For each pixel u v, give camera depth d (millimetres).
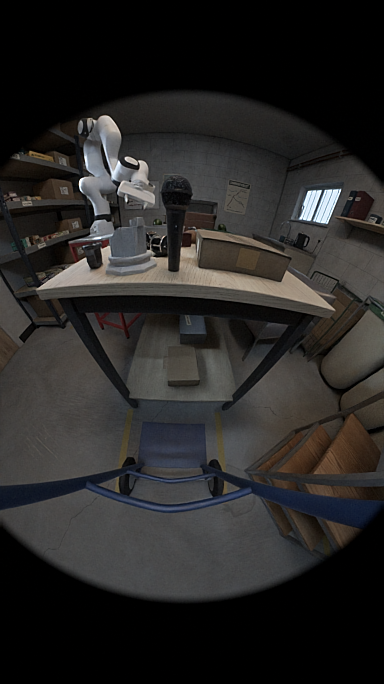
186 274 256
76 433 701
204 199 1983
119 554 309
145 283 225
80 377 971
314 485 267
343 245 964
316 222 1289
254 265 276
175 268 258
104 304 283
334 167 664
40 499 83
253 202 1936
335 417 501
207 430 812
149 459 668
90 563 245
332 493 236
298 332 334
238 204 2003
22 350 1063
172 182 140
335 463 301
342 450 326
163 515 477
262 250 250
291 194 1500
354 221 668
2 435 542
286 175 1429
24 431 615
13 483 387
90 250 239
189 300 282
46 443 612
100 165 450
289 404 936
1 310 827
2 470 405
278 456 642
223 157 1380
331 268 1194
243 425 836
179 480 385
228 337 1397
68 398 844
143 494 541
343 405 803
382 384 511
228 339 1377
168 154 1368
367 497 186
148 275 244
